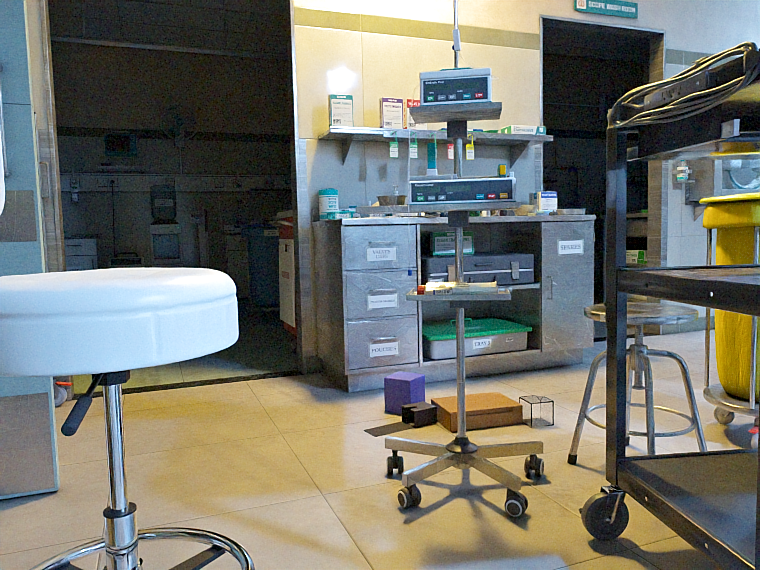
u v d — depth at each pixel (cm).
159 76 669.7
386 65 338.9
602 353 192.5
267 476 193.3
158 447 222.7
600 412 251.5
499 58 364.9
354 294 286.3
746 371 205.5
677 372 316.7
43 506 175.5
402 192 347.7
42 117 279.4
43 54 277.6
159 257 644.5
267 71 712.2
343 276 282.9
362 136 321.2
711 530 114.0
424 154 351.1
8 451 178.7
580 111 746.2
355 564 140.6
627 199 781.6
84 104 644.6
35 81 277.4
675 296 118.8
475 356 312.7
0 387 177.0
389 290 292.7
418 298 158.7
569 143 742.7
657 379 303.3
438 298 157.9
